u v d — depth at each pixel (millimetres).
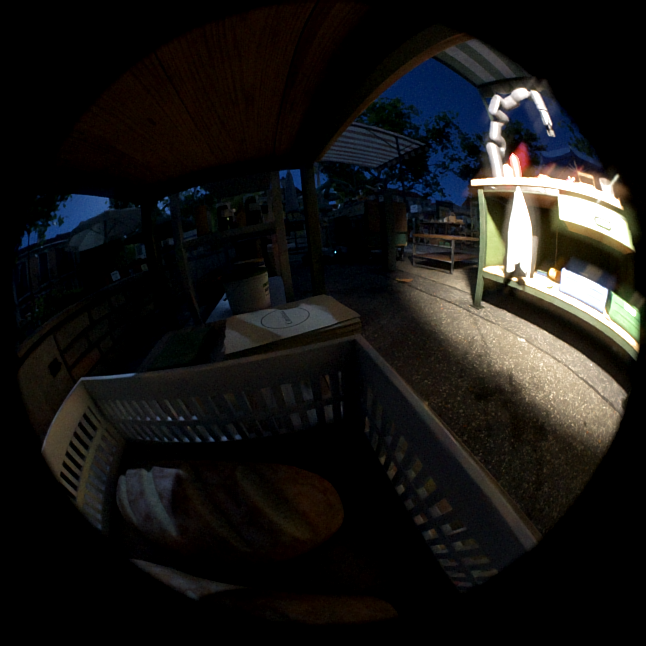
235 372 157
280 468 132
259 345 366
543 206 644
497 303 1125
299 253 5125
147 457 148
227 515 73
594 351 305
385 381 128
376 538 89
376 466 167
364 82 135
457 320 981
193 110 151
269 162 494
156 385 139
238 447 194
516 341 684
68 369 306
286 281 799
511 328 797
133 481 68
